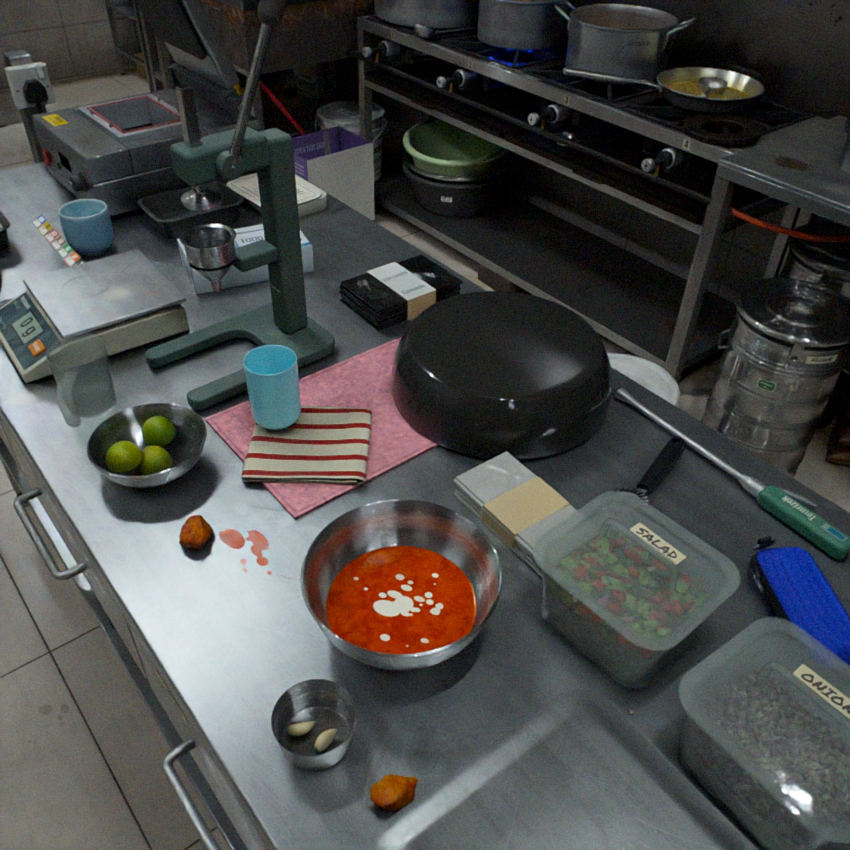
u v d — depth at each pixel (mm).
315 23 3198
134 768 1646
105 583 943
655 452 1112
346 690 771
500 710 802
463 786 674
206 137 1050
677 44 2743
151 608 888
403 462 1080
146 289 1283
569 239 3300
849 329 2036
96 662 1836
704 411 2613
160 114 1735
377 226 1631
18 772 1634
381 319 1319
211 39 1579
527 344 1145
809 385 2083
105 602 1059
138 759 1661
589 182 2589
